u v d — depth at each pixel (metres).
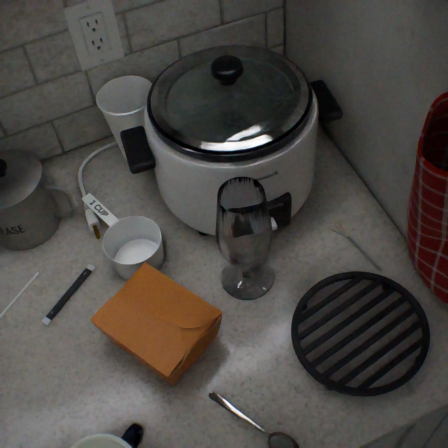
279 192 0.831
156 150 0.813
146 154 0.836
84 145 1.045
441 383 0.754
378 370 0.773
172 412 0.760
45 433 0.753
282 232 0.910
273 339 0.810
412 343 0.790
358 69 0.835
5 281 0.894
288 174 0.814
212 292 0.859
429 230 0.664
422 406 0.739
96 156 1.029
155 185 0.981
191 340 0.748
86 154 1.034
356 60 0.831
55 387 0.790
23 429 0.758
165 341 0.746
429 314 0.813
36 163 0.879
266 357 0.796
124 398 0.775
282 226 0.883
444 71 0.649
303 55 0.994
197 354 0.788
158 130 0.795
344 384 0.749
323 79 0.958
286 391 0.766
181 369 0.758
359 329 0.790
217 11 0.942
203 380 0.783
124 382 0.788
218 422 0.749
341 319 0.820
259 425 0.743
